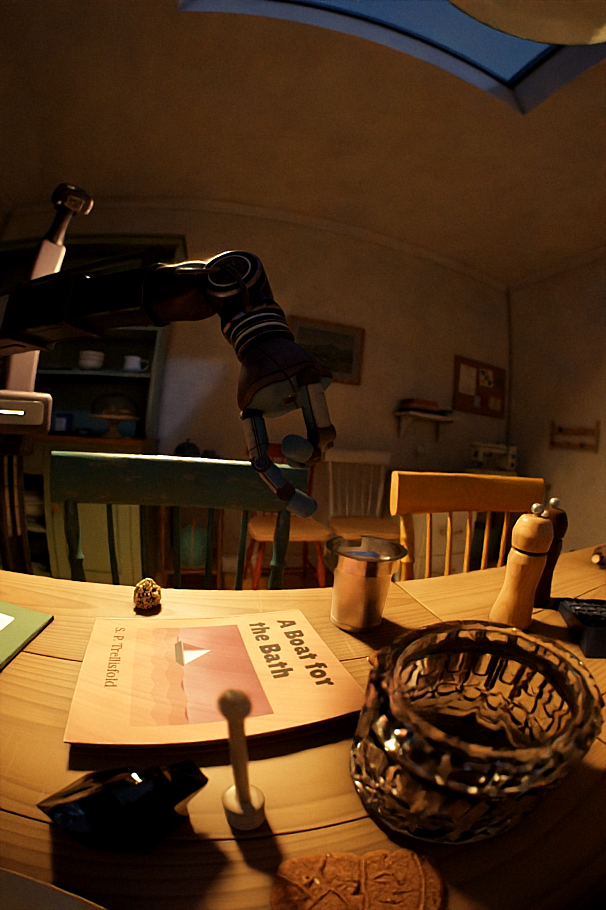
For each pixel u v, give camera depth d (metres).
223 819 0.090
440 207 1.599
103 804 0.060
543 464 2.181
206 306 0.333
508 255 1.960
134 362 1.558
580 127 0.626
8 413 0.457
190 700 0.168
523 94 0.640
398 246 2.124
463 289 2.331
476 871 0.051
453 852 0.067
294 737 0.159
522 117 0.717
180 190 1.539
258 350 0.279
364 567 0.286
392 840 0.080
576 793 0.081
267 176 1.461
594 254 1.539
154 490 0.509
